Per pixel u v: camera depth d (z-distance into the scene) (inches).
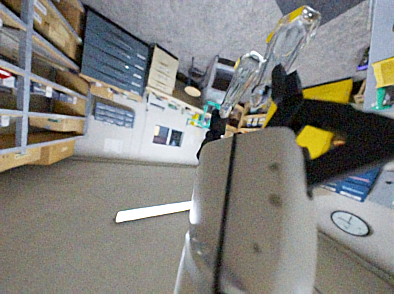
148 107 84.67
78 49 52.96
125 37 55.77
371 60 13.48
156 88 64.03
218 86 72.05
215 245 2.53
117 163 81.39
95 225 33.57
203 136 118.64
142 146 89.43
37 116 37.25
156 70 61.81
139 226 36.97
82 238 29.38
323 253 46.54
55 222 31.50
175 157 107.48
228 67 57.84
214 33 45.97
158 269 27.13
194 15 41.12
